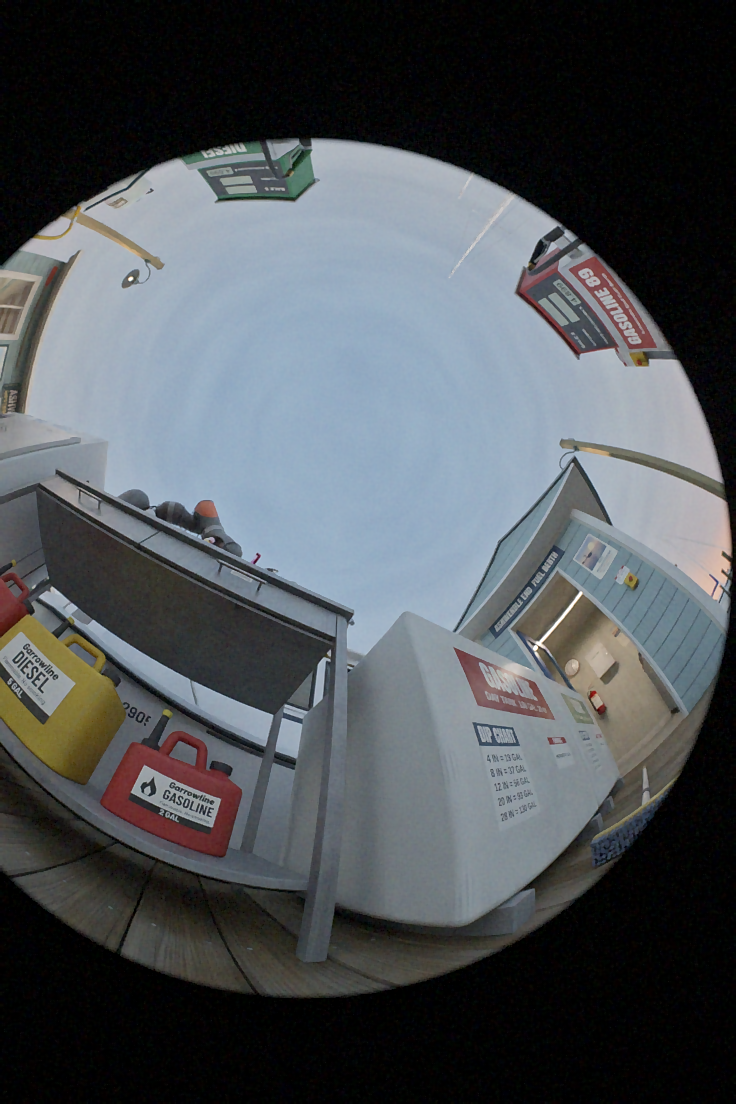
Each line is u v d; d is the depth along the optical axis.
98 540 0.601
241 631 0.677
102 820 0.135
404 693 0.474
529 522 1.996
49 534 0.630
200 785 0.332
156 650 0.807
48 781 0.124
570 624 2.216
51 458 0.623
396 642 0.611
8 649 0.256
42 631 0.350
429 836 0.191
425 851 0.173
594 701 1.408
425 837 0.195
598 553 1.182
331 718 0.445
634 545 0.763
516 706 0.455
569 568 1.518
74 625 1.124
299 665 0.714
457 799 0.211
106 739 0.369
